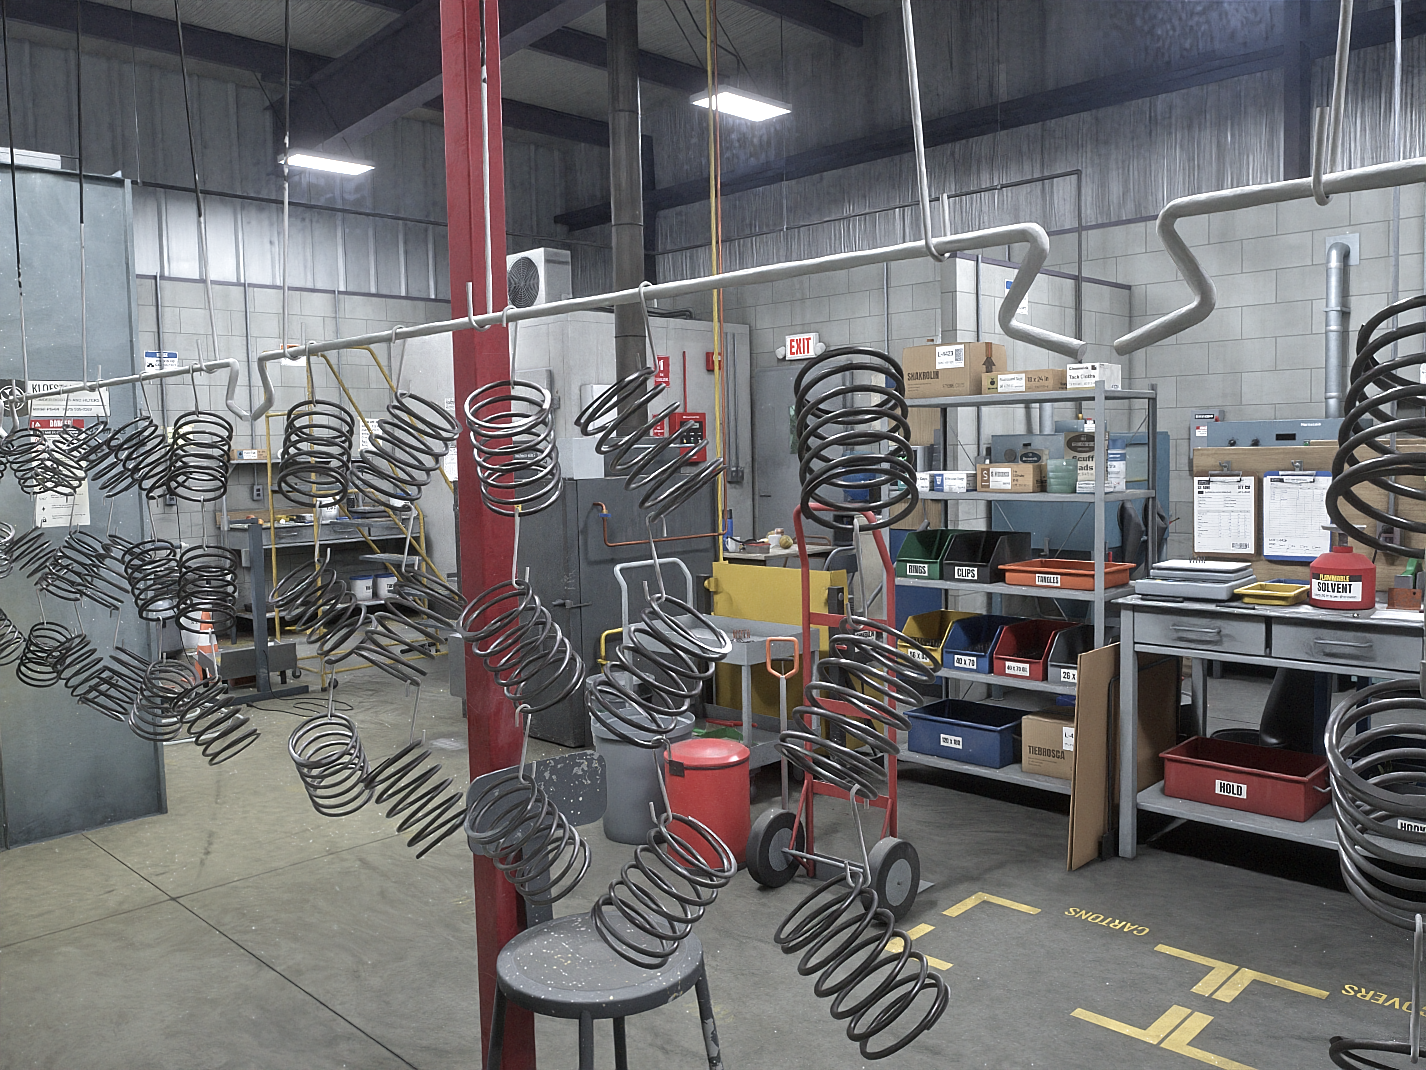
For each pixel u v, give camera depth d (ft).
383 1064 8.837
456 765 17.287
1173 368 24.058
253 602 22.053
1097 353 23.592
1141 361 24.534
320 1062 8.881
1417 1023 1.863
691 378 30.801
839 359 30.268
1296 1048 8.727
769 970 10.300
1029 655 14.780
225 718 5.475
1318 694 13.393
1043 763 14.488
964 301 19.936
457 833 14.201
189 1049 9.105
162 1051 9.079
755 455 32.617
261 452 30.269
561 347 28.035
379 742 18.759
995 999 9.653
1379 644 10.789
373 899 12.143
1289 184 1.915
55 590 14.277
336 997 9.952
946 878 12.369
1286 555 13.274
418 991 10.038
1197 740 13.575
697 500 19.762
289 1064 8.858
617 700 16.921
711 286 2.880
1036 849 13.171
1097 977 9.995
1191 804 12.608
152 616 14.999
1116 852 12.975
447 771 16.972
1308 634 11.233
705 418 30.813
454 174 6.600
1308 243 22.029
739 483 32.295
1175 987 9.768
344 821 14.752
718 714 17.273
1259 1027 9.059
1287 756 12.879
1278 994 9.586
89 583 6.248
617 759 13.564
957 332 19.811
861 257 2.544
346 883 12.612
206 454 5.148
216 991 10.099
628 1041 9.115
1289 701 14.257
